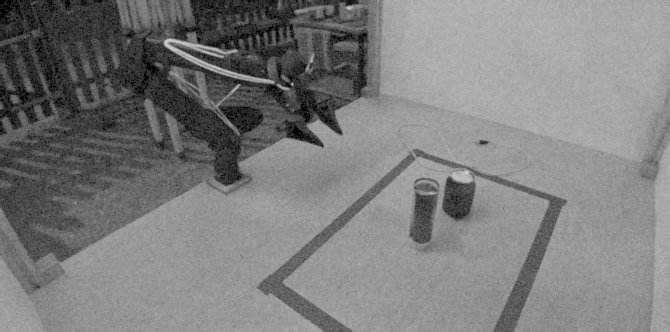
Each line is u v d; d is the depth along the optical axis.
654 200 0.813
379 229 0.769
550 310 0.580
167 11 2.216
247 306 0.611
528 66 1.058
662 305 0.516
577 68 0.973
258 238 0.754
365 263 0.689
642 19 0.822
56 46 2.822
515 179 0.914
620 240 0.708
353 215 0.810
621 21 0.855
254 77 0.770
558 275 0.643
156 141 2.490
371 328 0.571
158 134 2.464
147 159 2.393
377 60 1.356
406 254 0.707
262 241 0.747
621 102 0.933
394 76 1.372
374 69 1.367
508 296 0.611
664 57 0.822
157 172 2.252
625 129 0.953
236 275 0.670
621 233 0.725
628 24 0.848
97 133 2.758
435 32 1.198
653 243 0.692
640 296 0.584
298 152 1.058
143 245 0.739
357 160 1.012
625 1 0.830
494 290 0.624
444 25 1.169
